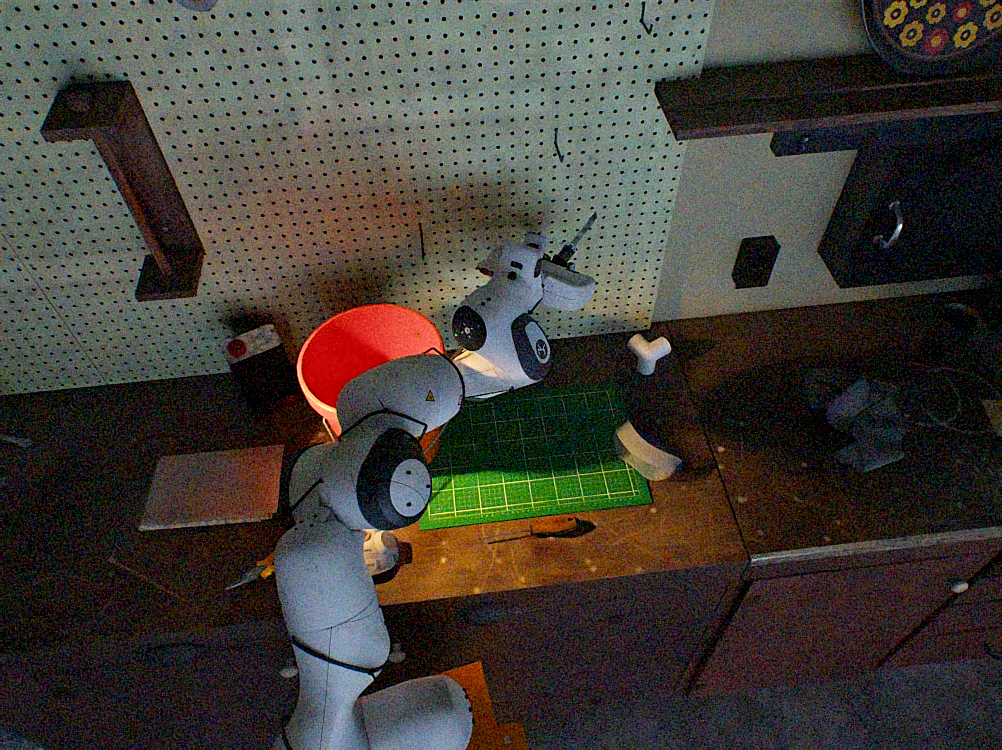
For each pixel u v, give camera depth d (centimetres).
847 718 205.2
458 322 116.3
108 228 134.2
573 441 154.0
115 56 111.3
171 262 135.8
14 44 108.5
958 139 124.5
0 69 110.9
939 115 119.7
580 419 157.5
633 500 145.1
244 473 149.6
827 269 169.2
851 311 176.4
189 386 165.3
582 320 168.2
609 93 125.5
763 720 205.1
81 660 135.6
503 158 132.8
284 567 85.6
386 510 85.9
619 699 205.2
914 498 145.0
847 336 171.5
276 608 133.1
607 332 172.5
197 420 159.4
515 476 149.0
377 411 92.5
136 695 152.4
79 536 142.7
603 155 134.9
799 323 174.3
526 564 137.5
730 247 160.2
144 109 118.0
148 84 115.1
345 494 87.8
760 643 176.6
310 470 92.2
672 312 173.9
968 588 164.1
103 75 113.2
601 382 164.2
